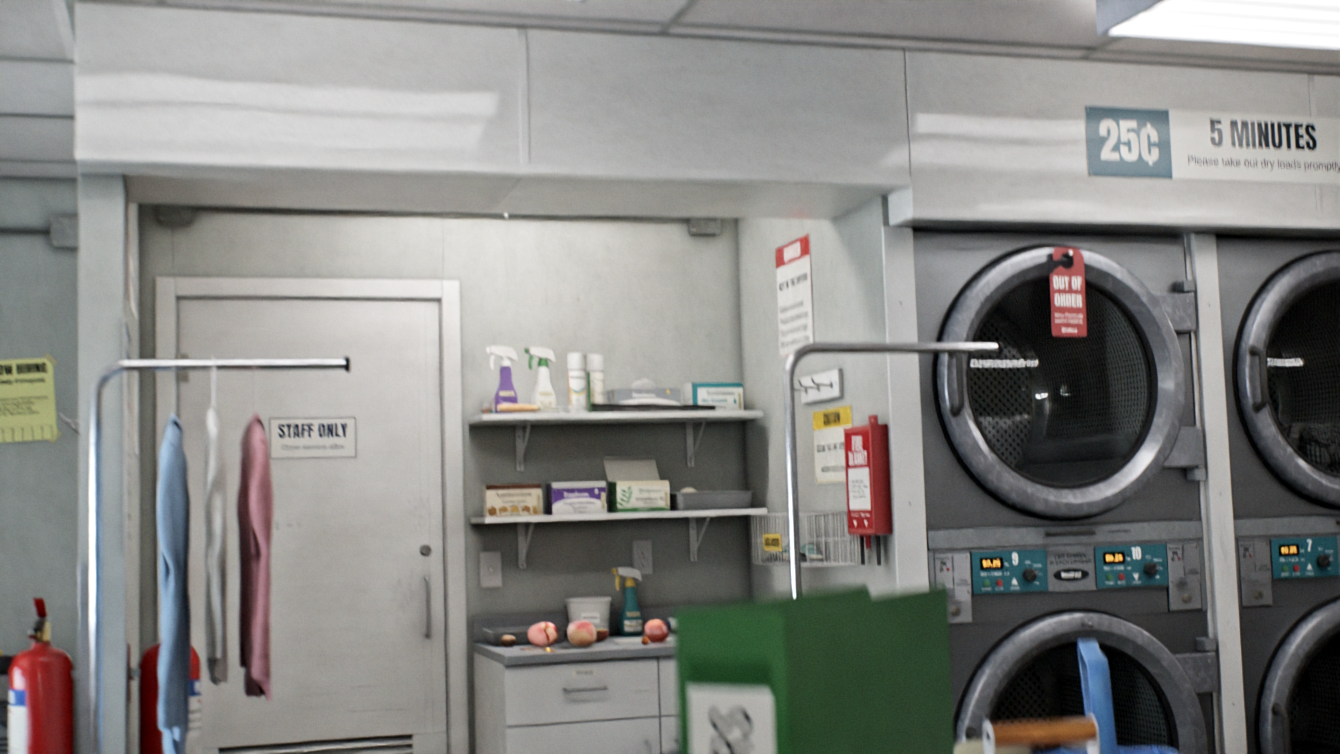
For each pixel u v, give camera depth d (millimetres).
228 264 5053
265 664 3357
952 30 4158
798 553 3563
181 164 3742
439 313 5241
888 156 4263
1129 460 4535
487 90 3959
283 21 3828
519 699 4644
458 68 3942
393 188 4104
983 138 4352
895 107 4283
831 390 4719
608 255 5421
